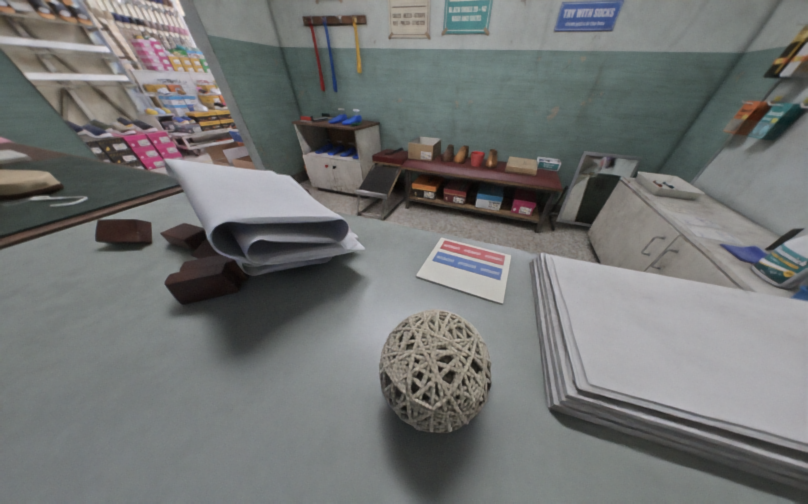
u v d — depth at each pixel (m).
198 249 0.230
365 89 1.972
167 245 0.276
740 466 0.128
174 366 0.164
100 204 0.344
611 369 0.147
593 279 0.215
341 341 0.184
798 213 0.850
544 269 0.236
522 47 1.504
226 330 0.188
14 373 0.156
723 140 1.235
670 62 1.345
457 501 0.116
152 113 2.858
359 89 1.987
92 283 0.223
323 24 1.747
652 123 1.530
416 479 0.122
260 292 0.222
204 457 0.126
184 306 0.206
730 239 0.853
